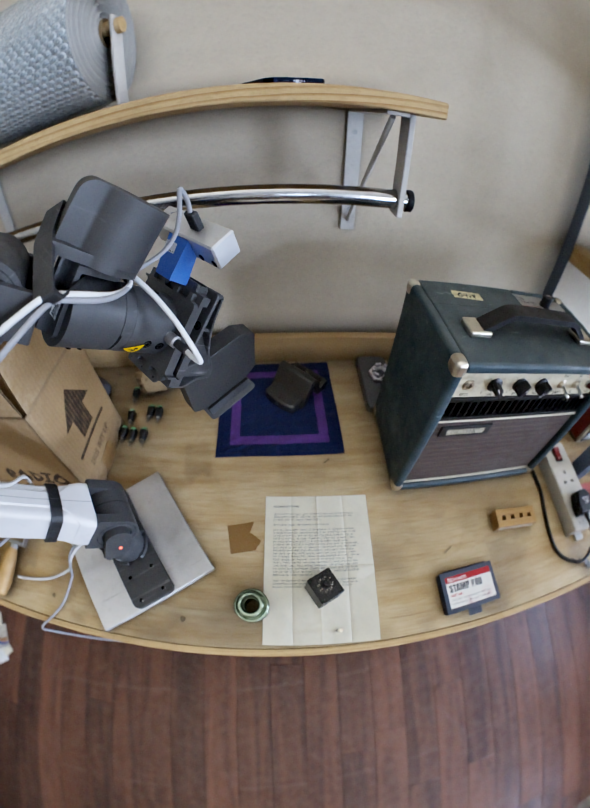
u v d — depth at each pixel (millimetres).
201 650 362
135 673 904
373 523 497
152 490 519
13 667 782
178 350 278
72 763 548
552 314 328
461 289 415
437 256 592
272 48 313
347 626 389
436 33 270
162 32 271
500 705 754
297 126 415
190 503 519
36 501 277
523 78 294
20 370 318
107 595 393
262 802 565
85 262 171
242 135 423
